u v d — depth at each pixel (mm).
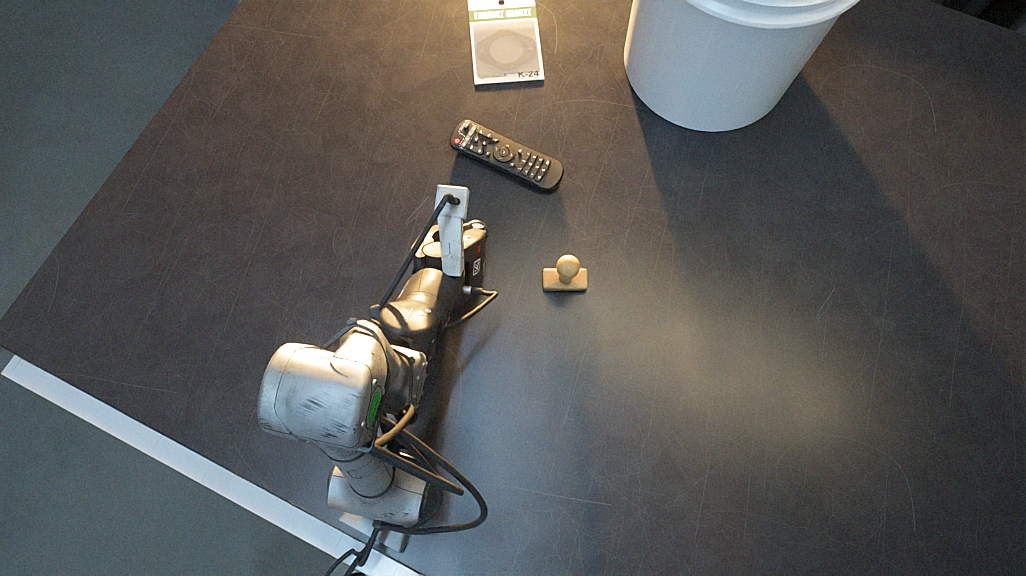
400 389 711
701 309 1027
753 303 1030
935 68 1164
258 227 1074
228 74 1166
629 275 1045
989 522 928
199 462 961
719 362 1001
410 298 837
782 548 918
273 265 1053
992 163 1104
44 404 1825
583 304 1031
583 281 1024
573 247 1061
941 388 987
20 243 1976
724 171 1102
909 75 1159
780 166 1104
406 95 1151
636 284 1040
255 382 994
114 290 1041
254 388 992
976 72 1161
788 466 953
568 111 1140
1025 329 1015
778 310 1026
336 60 1174
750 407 980
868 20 1196
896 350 1005
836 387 988
